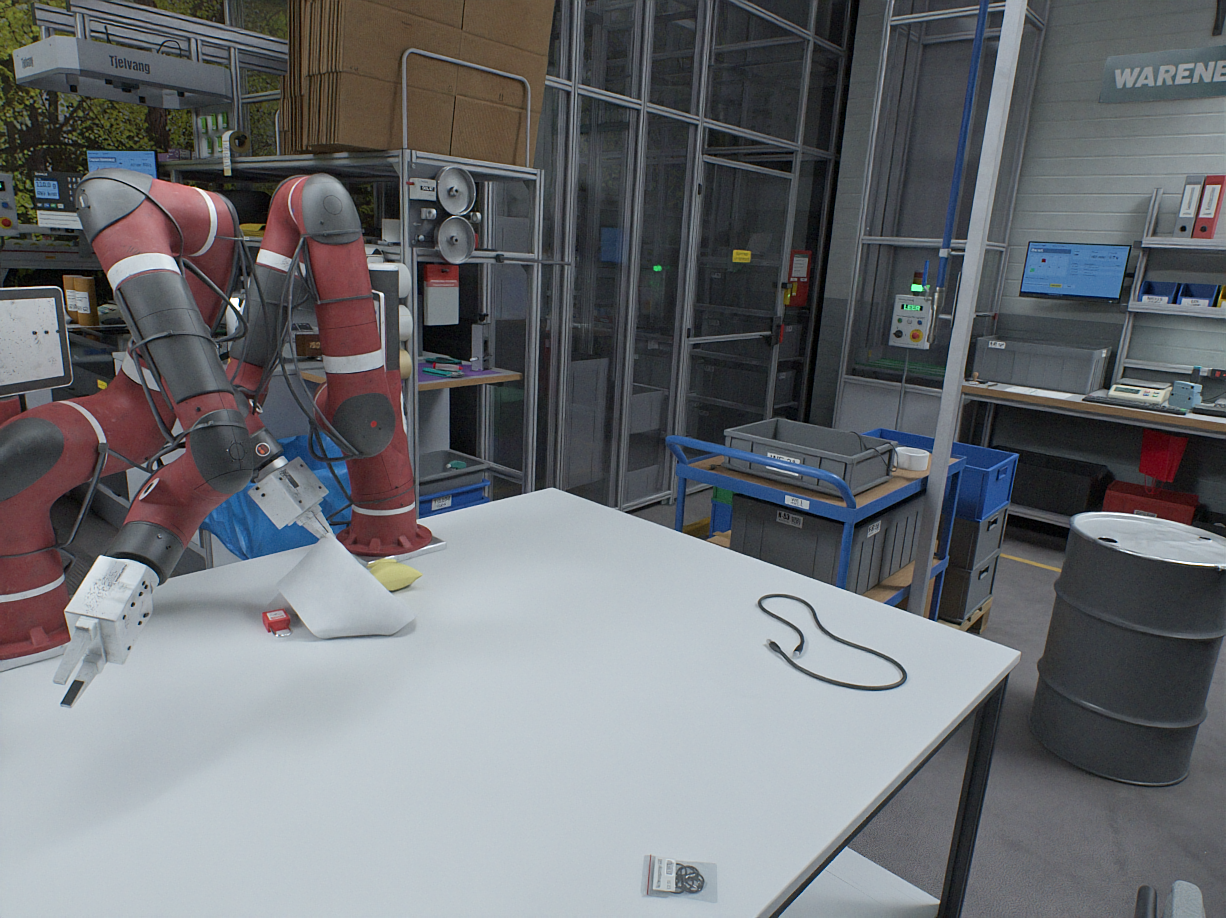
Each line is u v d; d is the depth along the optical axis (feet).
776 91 20.366
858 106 17.567
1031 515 14.948
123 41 11.221
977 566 10.424
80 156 15.857
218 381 3.617
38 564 4.208
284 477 4.681
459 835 3.156
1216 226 13.914
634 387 16.170
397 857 3.028
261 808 3.242
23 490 3.958
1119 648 7.961
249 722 3.796
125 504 12.587
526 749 3.713
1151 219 14.372
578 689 4.237
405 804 3.310
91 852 2.971
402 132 8.792
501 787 3.446
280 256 4.952
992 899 6.579
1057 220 15.451
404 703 4.020
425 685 4.191
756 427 8.049
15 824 3.086
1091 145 14.902
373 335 4.839
